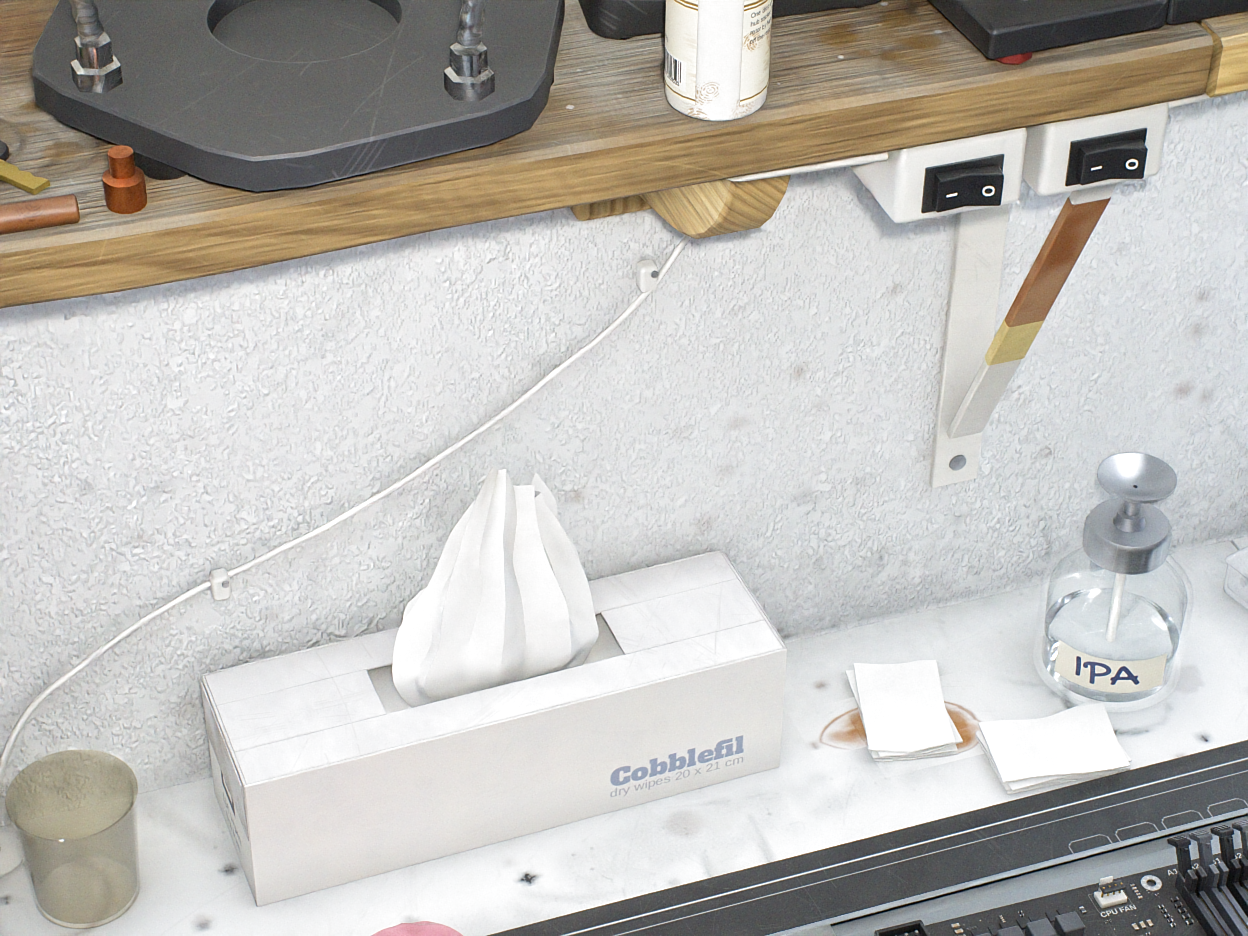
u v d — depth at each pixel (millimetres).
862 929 1025
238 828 1040
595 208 974
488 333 1010
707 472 1091
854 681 1141
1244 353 1158
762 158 818
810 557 1140
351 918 1034
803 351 1070
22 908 1037
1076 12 827
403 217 785
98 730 1060
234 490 1012
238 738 1019
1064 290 1099
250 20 825
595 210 975
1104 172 864
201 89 776
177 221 758
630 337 1035
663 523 1099
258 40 815
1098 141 861
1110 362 1133
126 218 757
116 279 762
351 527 1043
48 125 798
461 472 1046
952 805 1088
